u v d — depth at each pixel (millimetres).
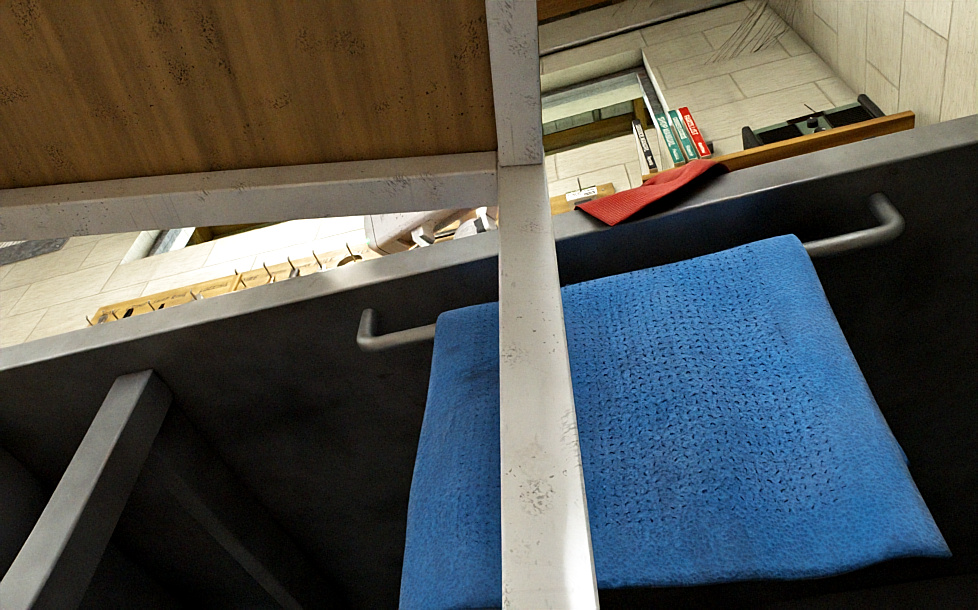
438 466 458
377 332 655
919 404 723
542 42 3021
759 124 2044
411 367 685
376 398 713
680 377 455
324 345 665
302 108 490
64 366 681
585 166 2140
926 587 939
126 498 608
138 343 662
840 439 395
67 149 508
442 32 458
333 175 498
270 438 751
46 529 550
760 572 352
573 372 492
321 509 834
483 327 553
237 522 774
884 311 642
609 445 437
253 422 734
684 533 377
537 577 250
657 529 383
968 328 656
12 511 754
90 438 624
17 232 516
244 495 798
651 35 2754
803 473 392
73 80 475
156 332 655
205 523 746
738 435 416
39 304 2468
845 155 566
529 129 466
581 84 2773
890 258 604
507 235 419
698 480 396
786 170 573
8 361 692
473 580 388
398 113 493
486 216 672
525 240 414
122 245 2645
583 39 2857
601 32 2918
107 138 503
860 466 379
